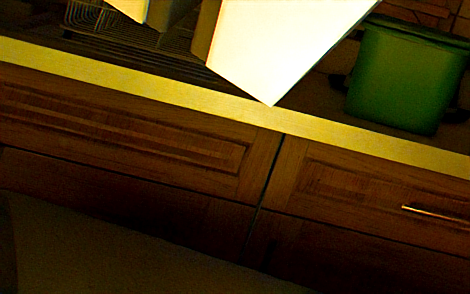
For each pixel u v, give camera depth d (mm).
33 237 1484
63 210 1534
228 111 1758
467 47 1845
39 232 1490
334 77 2235
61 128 1790
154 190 1811
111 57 1798
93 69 1730
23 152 1784
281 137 1813
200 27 94
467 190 1852
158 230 1831
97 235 1494
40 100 1778
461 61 1859
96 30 1879
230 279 1464
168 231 1833
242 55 93
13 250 1463
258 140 1810
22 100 1773
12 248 1462
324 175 1832
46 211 1525
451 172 1804
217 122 1800
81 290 1428
